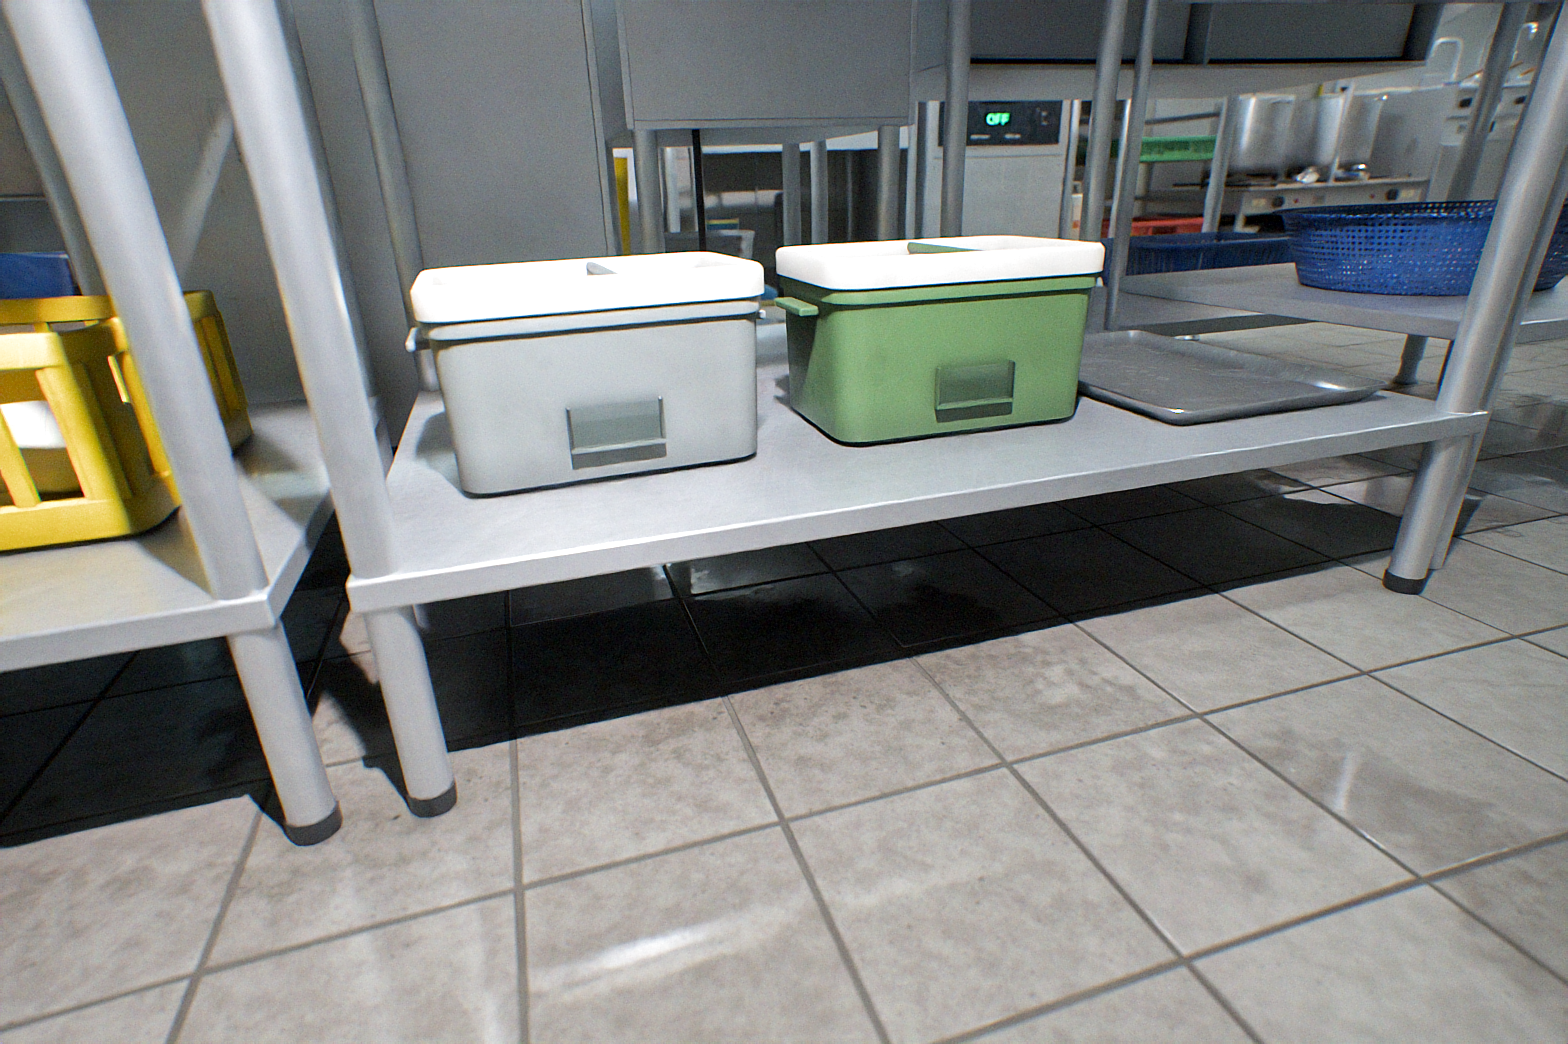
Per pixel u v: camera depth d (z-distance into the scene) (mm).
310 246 506
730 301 732
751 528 663
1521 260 820
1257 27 1626
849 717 778
